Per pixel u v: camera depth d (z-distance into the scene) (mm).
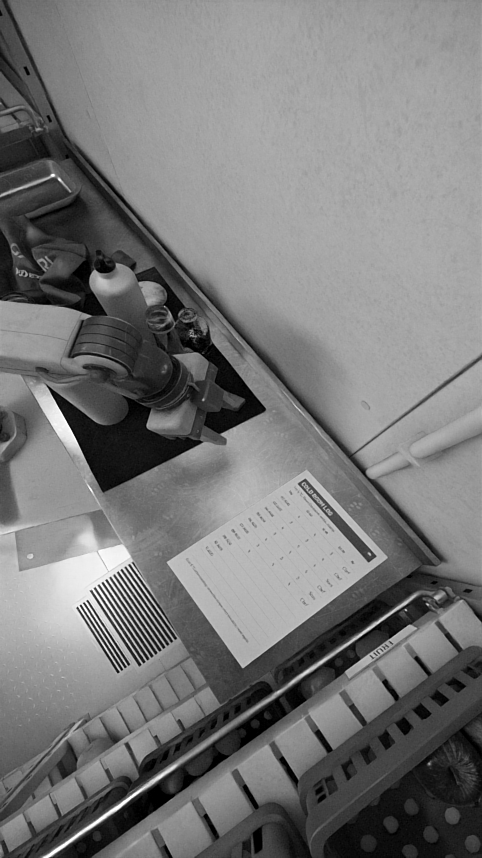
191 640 575
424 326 328
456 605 515
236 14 295
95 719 1096
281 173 364
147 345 368
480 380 312
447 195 242
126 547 625
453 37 191
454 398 352
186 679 1132
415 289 312
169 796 725
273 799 438
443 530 537
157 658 949
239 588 600
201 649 571
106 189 875
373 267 337
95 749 1007
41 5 604
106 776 739
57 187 939
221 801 438
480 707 390
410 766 372
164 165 580
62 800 725
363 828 426
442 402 370
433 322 317
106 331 327
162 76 435
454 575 600
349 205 316
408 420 440
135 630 969
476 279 261
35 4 622
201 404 425
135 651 952
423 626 511
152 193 700
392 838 423
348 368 484
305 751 455
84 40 550
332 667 804
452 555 562
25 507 840
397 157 255
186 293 820
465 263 260
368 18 218
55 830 679
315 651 770
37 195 929
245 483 665
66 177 909
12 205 916
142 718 1096
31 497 848
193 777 735
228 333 746
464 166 223
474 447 370
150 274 833
